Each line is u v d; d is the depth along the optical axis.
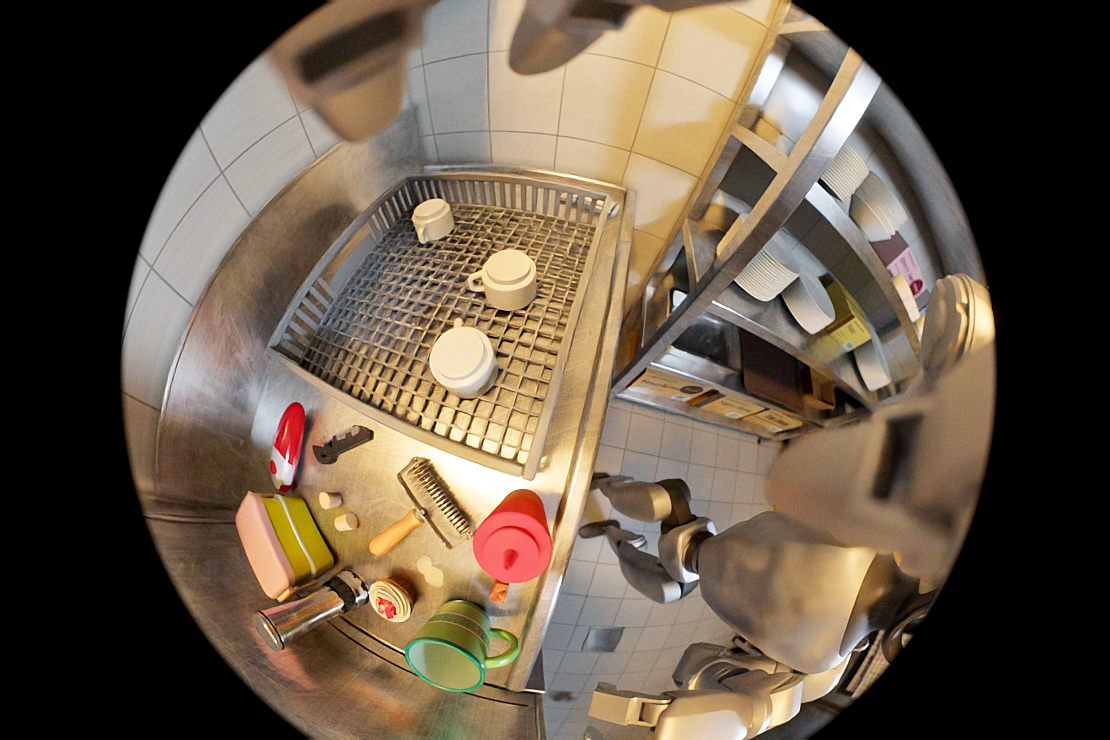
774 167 0.181
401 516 0.258
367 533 0.238
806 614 0.073
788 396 0.762
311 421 0.278
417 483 0.254
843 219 0.143
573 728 0.431
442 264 0.396
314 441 0.268
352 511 0.245
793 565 0.122
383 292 0.362
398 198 0.401
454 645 0.129
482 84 0.306
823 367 0.437
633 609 0.871
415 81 0.259
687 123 0.321
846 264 0.382
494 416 0.323
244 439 0.214
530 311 0.385
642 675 0.667
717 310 0.448
